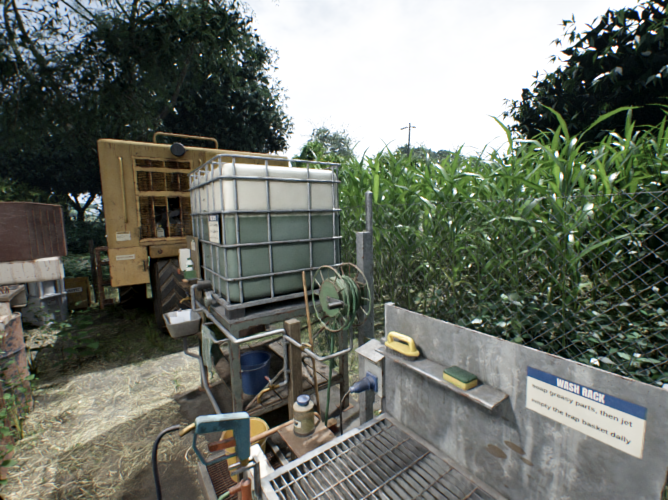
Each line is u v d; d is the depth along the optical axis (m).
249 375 2.429
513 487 0.984
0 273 2.991
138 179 4.045
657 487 0.699
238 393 2.200
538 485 0.921
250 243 2.184
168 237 4.284
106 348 4.233
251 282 2.227
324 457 1.215
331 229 2.598
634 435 0.731
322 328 2.608
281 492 1.119
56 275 3.234
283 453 2.272
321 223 2.537
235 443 1.018
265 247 2.271
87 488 2.015
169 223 4.654
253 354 2.668
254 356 2.670
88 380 3.394
